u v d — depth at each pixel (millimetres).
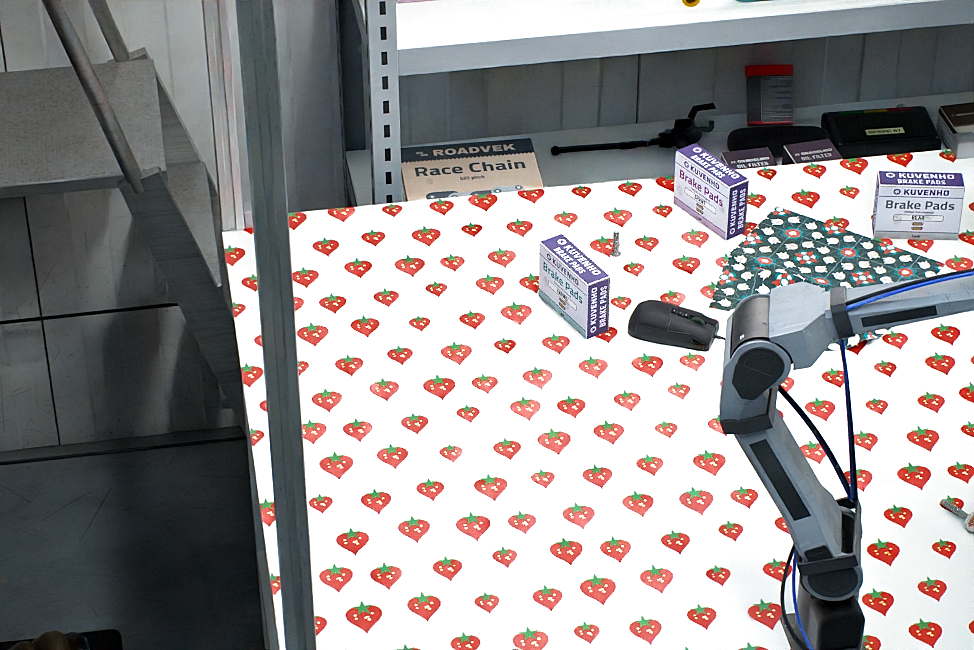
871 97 3946
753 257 3171
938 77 3945
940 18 3336
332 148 3838
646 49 3287
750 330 2353
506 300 3107
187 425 4116
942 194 3163
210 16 3041
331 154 3844
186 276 3420
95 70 3557
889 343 3028
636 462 2847
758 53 3862
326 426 2905
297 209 3892
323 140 3826
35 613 3765
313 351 3024
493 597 2665
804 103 3932
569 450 2866
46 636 3339
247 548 3882
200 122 3766
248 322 3074
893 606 2648
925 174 3179
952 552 2718
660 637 2613
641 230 3231
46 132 3421
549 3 3318
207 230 3569
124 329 3974
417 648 2602
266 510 2784
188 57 3695
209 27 3050
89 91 3227
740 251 3184
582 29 3260
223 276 3809
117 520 3939
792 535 2490
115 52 3569
